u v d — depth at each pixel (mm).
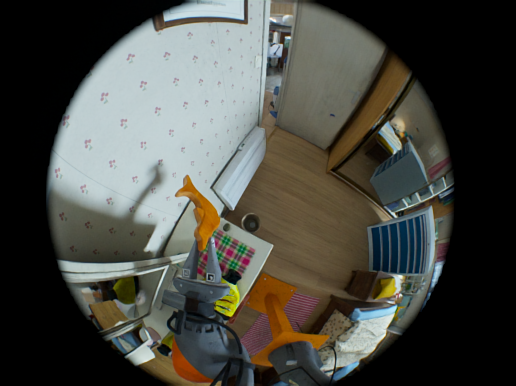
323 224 1222
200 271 426
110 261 164
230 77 330
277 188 1365
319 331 617
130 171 205
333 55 384
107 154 122
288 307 912
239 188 872
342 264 1047
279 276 1050
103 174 127
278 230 1211
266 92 2207
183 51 115
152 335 201
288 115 1410
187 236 478
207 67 218
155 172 292
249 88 486
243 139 789
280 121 1578
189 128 335
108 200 157
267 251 463
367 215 1238
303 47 461
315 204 1301
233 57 253
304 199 1322
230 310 325
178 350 56
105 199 147
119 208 198
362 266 1001
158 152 271
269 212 1274
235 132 639
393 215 1124
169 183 372
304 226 1220
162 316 313
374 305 505
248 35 184
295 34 348
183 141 343
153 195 318
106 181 140
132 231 261
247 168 853
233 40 177
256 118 792
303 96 1037
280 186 1374
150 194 304
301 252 1128
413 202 642
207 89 289
